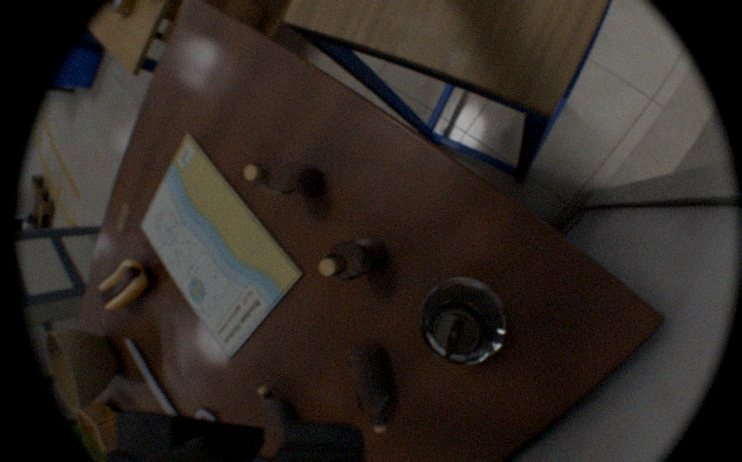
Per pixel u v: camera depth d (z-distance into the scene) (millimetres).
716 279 241
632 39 916
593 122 1000
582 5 279
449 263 334
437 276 340
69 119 2425
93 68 2121
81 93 2307
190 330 511
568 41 289
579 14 281
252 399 468
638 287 374
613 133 979
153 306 550
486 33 319
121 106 2027
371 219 365
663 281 330
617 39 936
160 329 548
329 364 405
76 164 2380
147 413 115
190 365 522
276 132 406
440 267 338
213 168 450
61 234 1713
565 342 296
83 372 525
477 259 323
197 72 457
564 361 297
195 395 526
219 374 493
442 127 1199
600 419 264
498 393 325
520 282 308
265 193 422
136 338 588
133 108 1964
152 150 514
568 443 277
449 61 337
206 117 455
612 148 985
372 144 356
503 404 324
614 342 278
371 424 389
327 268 275
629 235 520
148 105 512
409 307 356
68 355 511
